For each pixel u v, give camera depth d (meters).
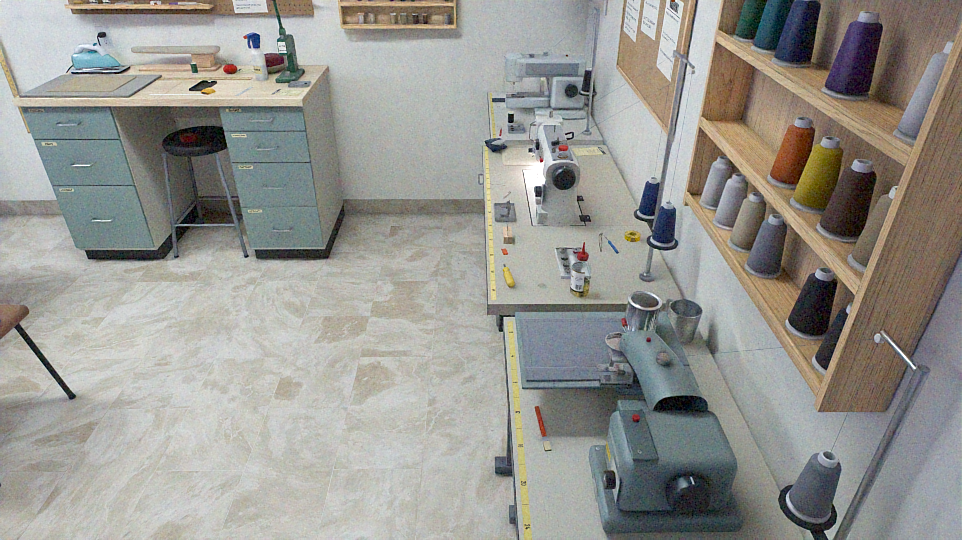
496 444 2.286
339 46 3.342
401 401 2.473
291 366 2.648
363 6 3.229
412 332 2.850
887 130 0.785
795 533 1.122
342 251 3.468
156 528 1.985
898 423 0.758
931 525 0.823
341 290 3.139
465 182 3.771
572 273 1.731
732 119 1.370
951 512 0.789
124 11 3.212
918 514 0.847
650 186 1.755
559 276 1.847
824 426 1.075
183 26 3.278
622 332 1.449
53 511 2.037
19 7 3.217
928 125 0.683
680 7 1.763
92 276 3.240
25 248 3.483
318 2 3.225
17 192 3.763
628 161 2.431
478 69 3.417
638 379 1.241
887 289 0.794
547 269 1.880
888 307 0.809
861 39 0.858
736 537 1.115
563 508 1.165
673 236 1.656
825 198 0.973
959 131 0.684
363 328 2.874
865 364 0.860
